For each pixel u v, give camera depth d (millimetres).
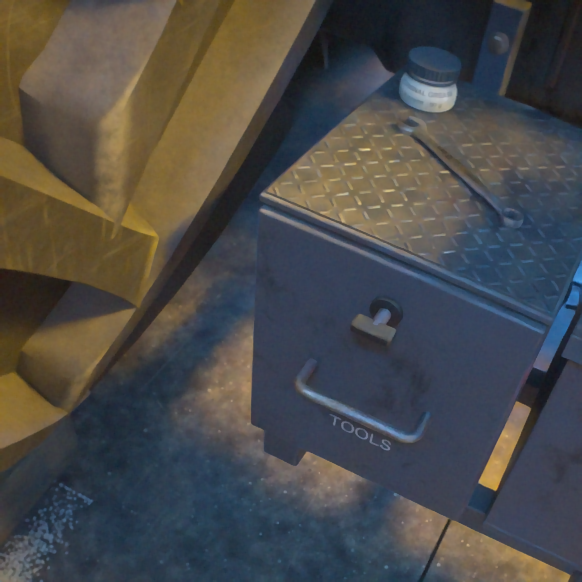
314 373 769
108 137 483
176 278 945
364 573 1352
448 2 1090
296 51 725
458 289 624
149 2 460
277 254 669
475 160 727
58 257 506
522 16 1010
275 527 1371
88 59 463
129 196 547
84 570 1243
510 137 770
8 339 649
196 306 1666
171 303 1657
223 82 687
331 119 2257
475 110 791
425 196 672
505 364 656
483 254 636
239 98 692
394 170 688
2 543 1238
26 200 435
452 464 786
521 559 1435
